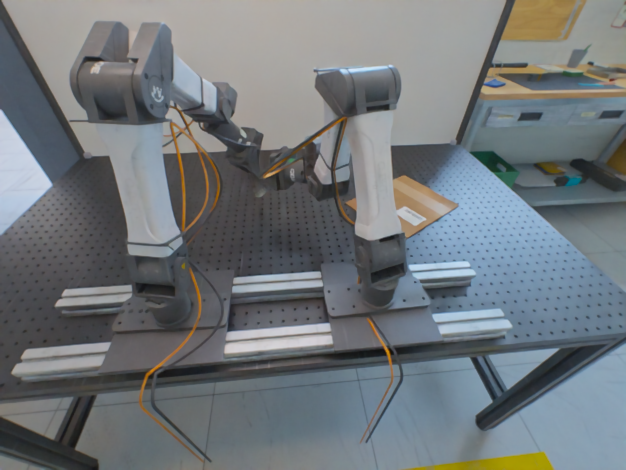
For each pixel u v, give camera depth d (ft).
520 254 2.383
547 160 7.512
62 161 5.936
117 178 1.277
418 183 3.163
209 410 3.727
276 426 3.602
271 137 3.662
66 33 2.770
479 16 3.015
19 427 2.368
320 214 2.756
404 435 3.545
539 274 2.223
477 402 3.828
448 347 1.777
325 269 2.042
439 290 2.100
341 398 3.849
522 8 5.174
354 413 3.718
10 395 1.585
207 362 1.545
